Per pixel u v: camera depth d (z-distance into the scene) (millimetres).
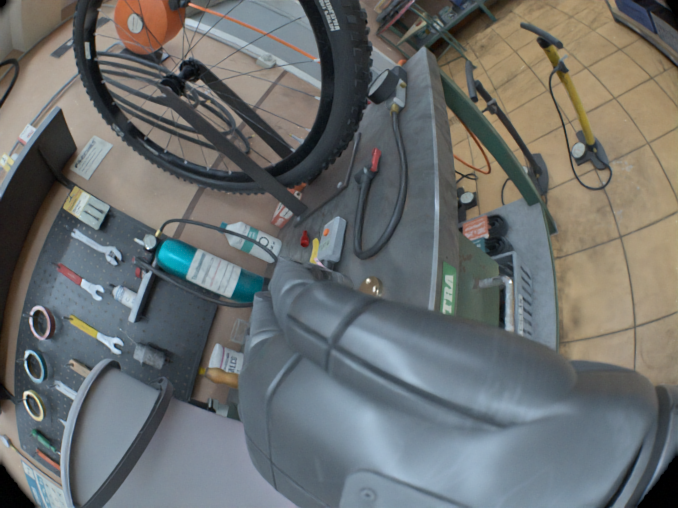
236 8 1274
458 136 1601
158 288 564
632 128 456
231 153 466
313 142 455
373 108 534
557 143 866
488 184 1221
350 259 330
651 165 373
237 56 951
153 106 683
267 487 160
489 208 1162
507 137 1187
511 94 1232
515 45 1272
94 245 472
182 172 625
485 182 1246
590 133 607
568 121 815
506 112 1243
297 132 1002
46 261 369
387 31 2135
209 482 132
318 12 234
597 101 640
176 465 127
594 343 474
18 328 249
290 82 1076
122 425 123
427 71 373
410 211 263
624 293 430
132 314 455
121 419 128
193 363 554
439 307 190
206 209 719
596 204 628
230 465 163
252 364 55
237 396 492
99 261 481
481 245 757
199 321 602
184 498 103
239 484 148
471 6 1528
